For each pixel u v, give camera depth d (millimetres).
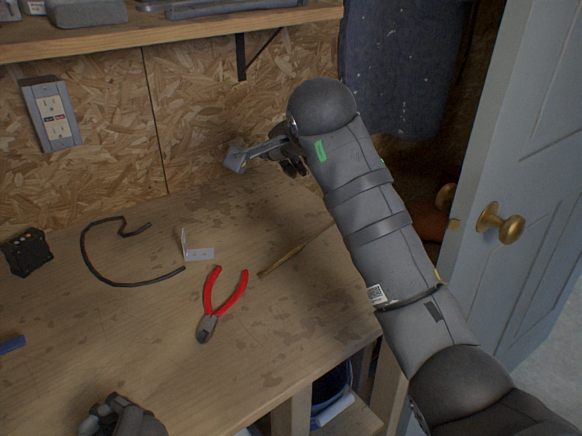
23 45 461
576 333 1725
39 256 722
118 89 771
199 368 571
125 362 578
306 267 739
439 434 355
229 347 599
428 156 1511
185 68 828
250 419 522
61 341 605
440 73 1095
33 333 617
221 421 511
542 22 558
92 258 753
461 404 358
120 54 747
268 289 694
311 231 825
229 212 876
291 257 761
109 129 794
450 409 360
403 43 1086
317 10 665
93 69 732
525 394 350
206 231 822
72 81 721
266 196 929
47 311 651
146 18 583
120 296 678
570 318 1790
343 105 425
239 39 862
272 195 932
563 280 1388
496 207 741
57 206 802
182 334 617
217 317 637
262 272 713
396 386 863
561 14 578
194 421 511
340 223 429
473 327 1023
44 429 502
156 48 779
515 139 673
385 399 913
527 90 621
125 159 840
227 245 787
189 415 517
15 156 722
